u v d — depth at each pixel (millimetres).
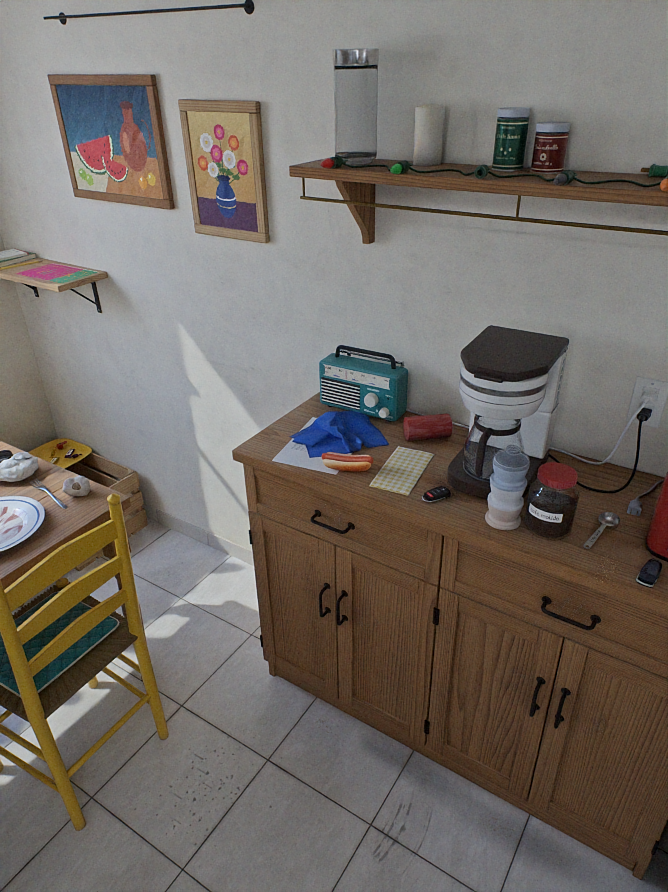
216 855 1679
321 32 1524
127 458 2813
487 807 1774
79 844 1711
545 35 1285
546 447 1536
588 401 1564
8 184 2418
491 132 1416
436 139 1427
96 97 1970
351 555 1639
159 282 2206
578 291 1463
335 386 1822
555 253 1454
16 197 2427
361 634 1772
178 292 2177
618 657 1326
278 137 1709
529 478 1471
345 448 1677
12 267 2389
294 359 2025
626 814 1521
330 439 1718
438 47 1400
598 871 1635
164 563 2661
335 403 1850
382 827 1732
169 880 1631
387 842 1699
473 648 1556
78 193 2199
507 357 1353
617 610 1285
